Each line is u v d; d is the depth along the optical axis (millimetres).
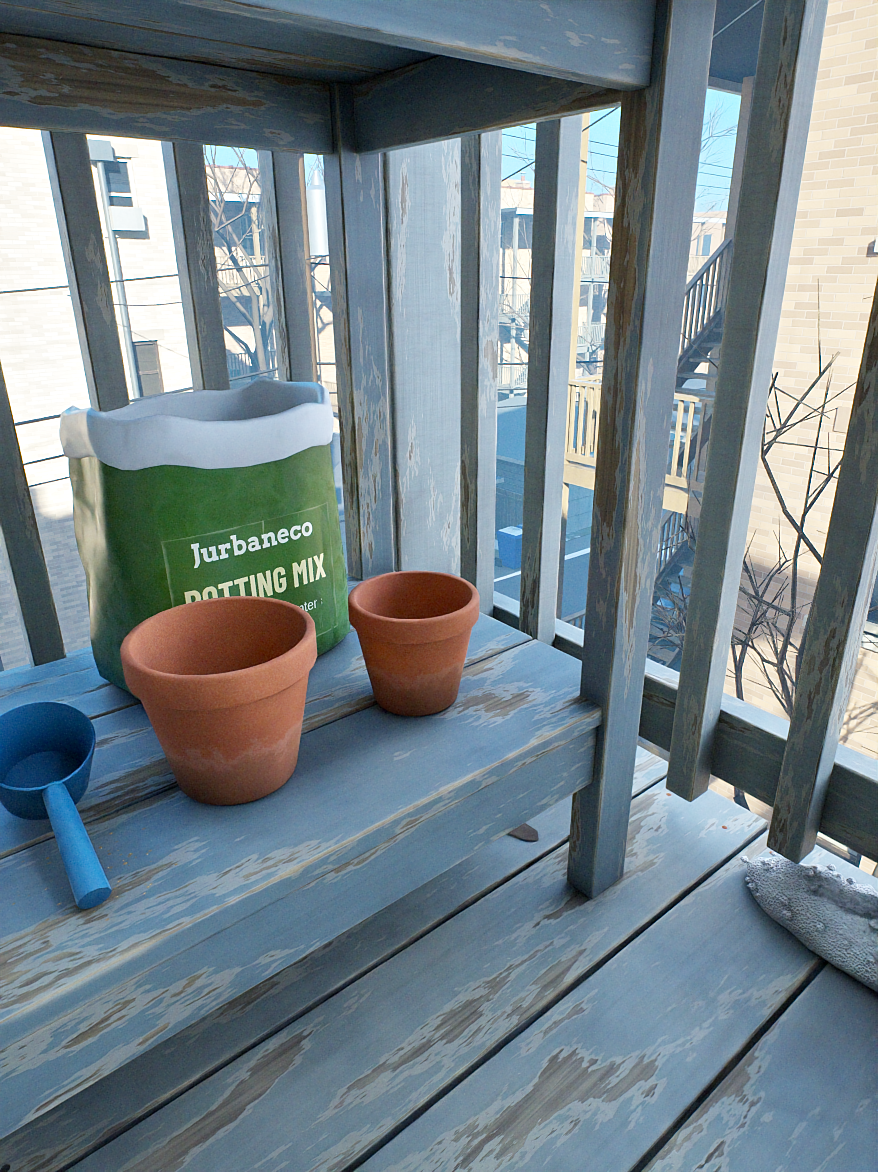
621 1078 646
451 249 1061
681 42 535
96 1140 603
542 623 1007
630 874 860
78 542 746
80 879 504
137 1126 612
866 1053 664
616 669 720
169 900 517
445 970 745
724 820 942
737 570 781
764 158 635
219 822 589
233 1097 633
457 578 752
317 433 753
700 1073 649
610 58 512
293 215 937
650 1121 613
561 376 893
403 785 629
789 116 614
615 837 816
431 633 668
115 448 639
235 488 704
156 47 691
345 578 847
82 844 521
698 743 843
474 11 439
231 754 576
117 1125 613
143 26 631
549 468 926
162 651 632
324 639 824
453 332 1105
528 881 852
